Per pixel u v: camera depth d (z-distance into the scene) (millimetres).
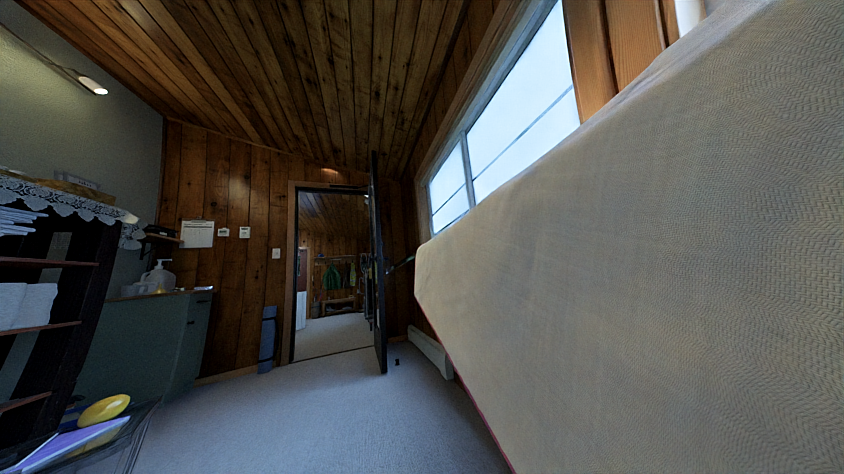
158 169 2244
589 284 93
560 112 840
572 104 798
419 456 905
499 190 159
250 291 2267
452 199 1672
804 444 57
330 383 1657
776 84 57
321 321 5127
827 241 52
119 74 2011
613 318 86
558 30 862
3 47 1579
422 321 2219
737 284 61
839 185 51
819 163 53
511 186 139
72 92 1784
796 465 59
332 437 1076
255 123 2253
